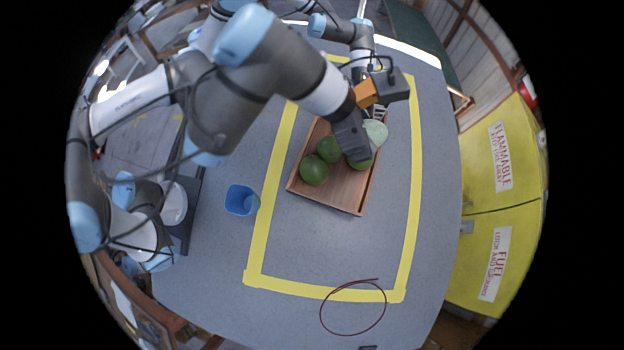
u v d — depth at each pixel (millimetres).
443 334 482
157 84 149
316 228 449
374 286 407
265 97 153
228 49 105
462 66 1162
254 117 168
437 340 445
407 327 361
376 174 484
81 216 51
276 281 413
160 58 1557
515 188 327
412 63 607
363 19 312
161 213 350
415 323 362
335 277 416
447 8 1021
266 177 481
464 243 581
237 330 366
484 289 328
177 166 131
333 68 171
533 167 219
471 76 1052
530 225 194
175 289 388
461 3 679
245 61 119
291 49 126
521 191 287
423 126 526
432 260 418
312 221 453
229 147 176
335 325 378
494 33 448
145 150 1389
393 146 505
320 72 156
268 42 112
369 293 402
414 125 526
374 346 341
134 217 191
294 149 501
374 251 432
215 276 410
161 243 241
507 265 257
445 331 506
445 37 1337
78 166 61
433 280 401
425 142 511
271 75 136
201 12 1694
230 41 99
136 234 176
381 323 373
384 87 189
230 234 442
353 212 401
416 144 508
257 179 480
